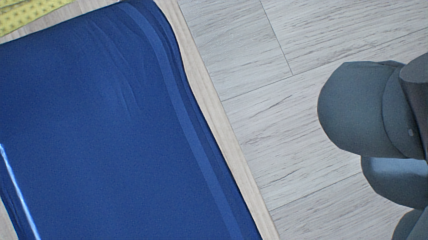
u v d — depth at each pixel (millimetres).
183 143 761
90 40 734
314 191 1905
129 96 744
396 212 1968
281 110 1918
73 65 723
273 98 1917
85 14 750
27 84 702
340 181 1933
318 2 2012
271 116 1906
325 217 1901
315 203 1900
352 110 166
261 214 777
